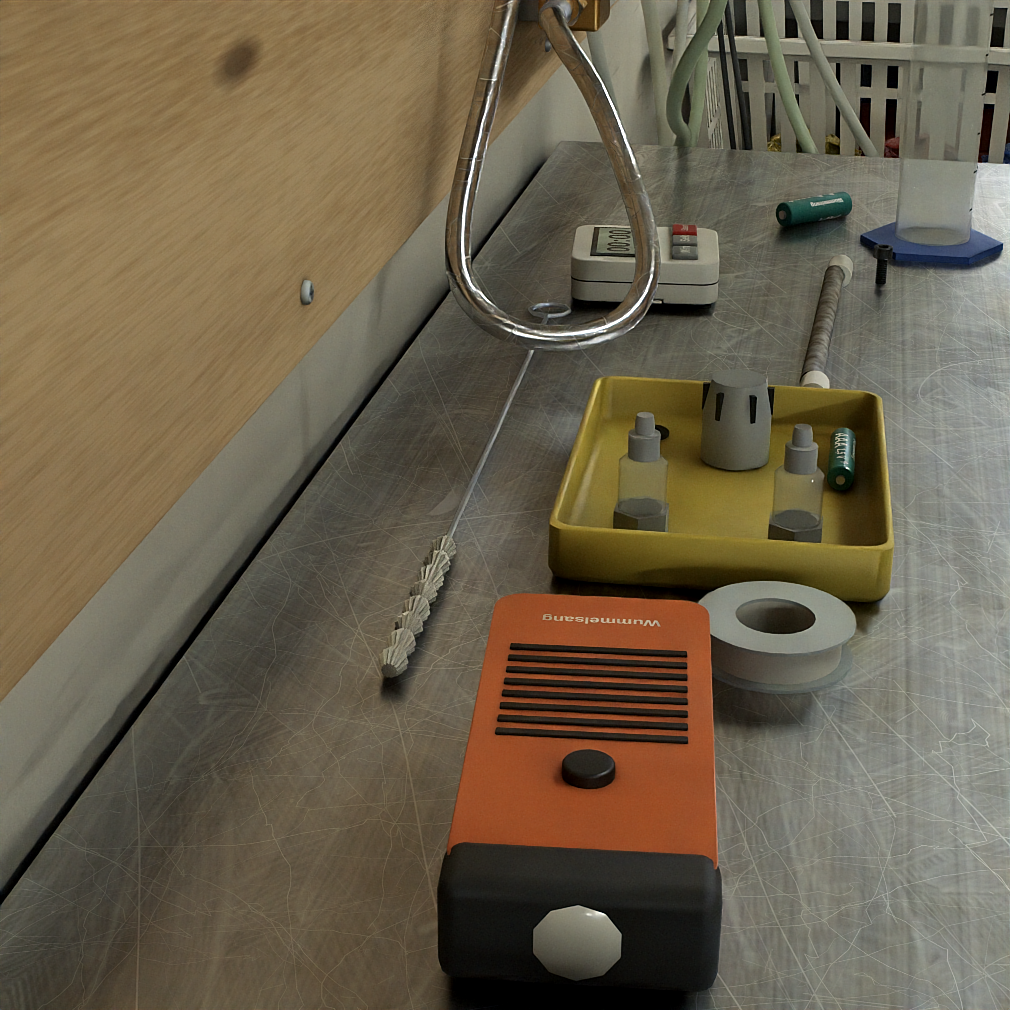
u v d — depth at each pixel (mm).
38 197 459
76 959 467
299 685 596
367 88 757
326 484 744
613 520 685
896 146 2140
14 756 516
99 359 506
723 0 1101
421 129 857
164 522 618
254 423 706
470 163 852
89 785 541
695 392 795
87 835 517
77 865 504
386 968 465
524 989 458
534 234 1084
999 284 1003
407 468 760
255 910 486
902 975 464
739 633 600
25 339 459
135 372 533
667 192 1177
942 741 567
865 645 624
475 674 603
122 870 502
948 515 722
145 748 559
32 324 462
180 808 530
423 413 818
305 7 664
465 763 495
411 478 751
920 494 741
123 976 461
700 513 714
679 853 457
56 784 546
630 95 1775
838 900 492
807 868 506
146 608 608
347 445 783
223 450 673
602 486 738
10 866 519
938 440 794
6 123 438
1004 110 1811
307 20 668
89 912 485
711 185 1195
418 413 818
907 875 503
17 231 449
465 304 841
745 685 596
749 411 742
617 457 765
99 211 497
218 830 520
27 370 461
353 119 740
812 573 648
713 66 2060
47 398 474
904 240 1059
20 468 462
